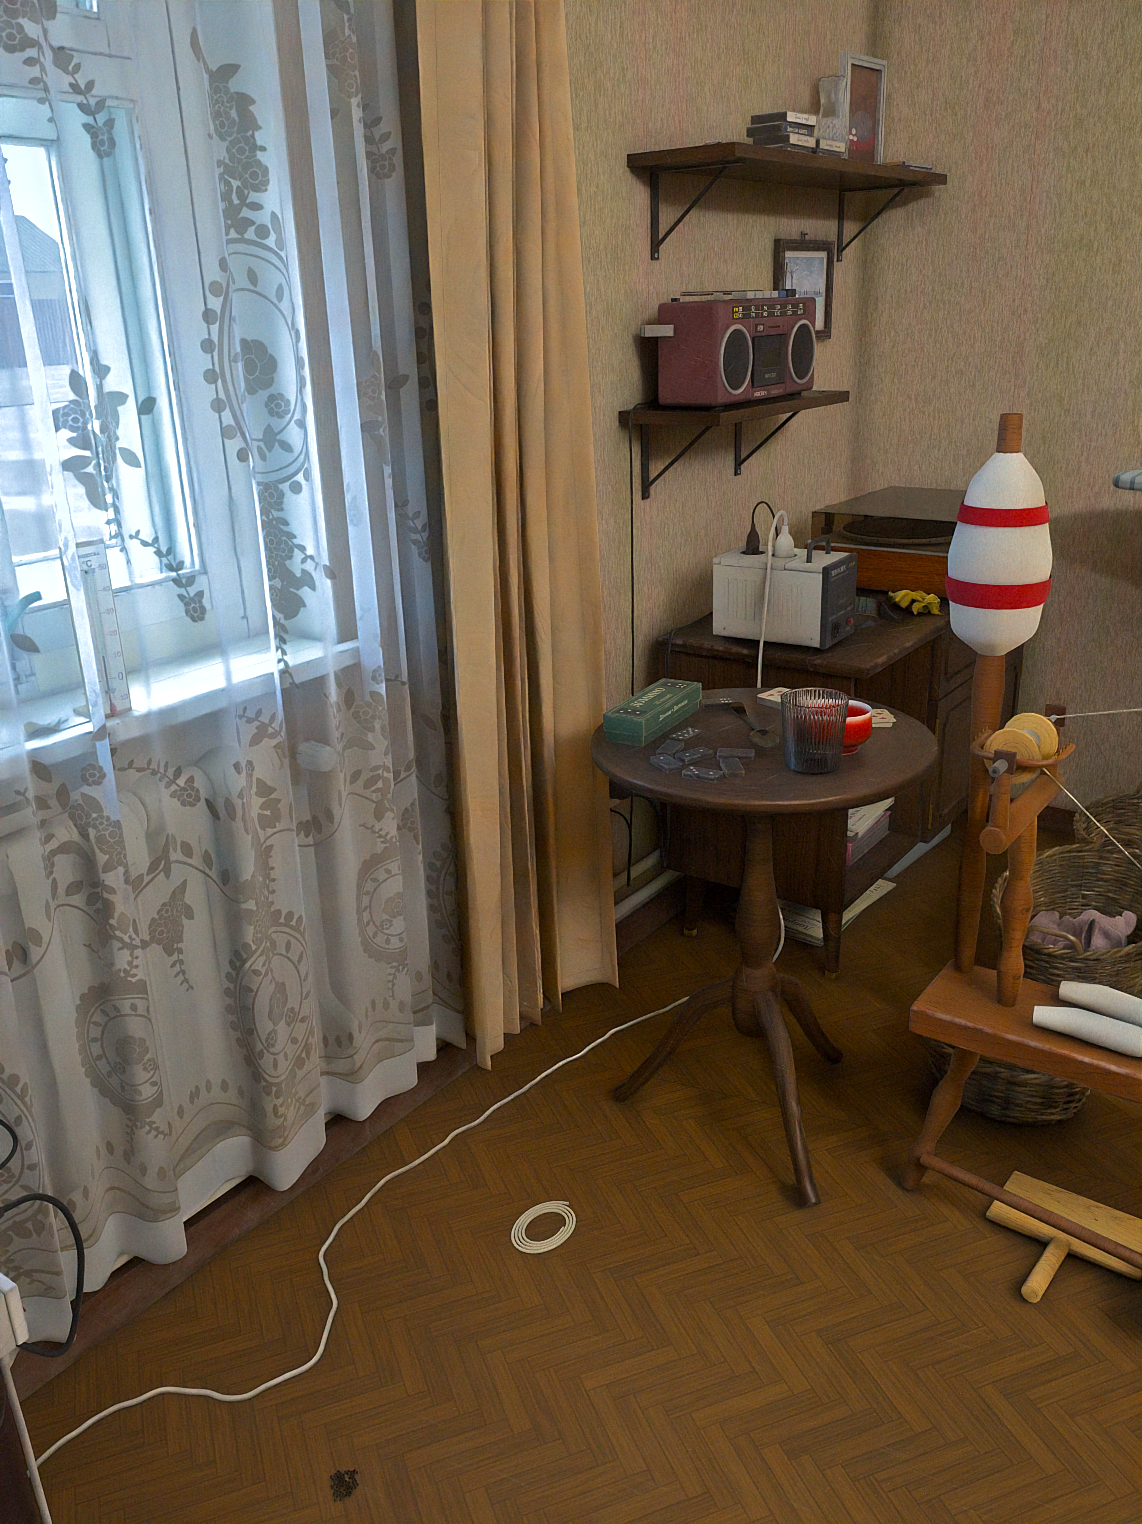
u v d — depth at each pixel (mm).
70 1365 1515
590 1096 1992
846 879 2322
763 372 2157
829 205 2605
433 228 1489
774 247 2446
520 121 1550
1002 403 2696
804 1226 1697
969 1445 1367
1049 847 2814
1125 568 2648
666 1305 1572
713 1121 1920
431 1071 2012
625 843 2399
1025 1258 1627
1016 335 2637
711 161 1974
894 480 2890
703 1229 1698
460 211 1496
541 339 1640
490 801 1755
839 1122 1907
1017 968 1549
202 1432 1417
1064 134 2472
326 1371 1493
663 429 2246
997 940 2145
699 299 2266
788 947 2424
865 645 2157
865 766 1579
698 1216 1723
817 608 2091
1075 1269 1606
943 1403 1420
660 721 1708
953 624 1498
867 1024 2160
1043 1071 1499
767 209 2403
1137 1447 1357
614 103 1965
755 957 1790
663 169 2057
